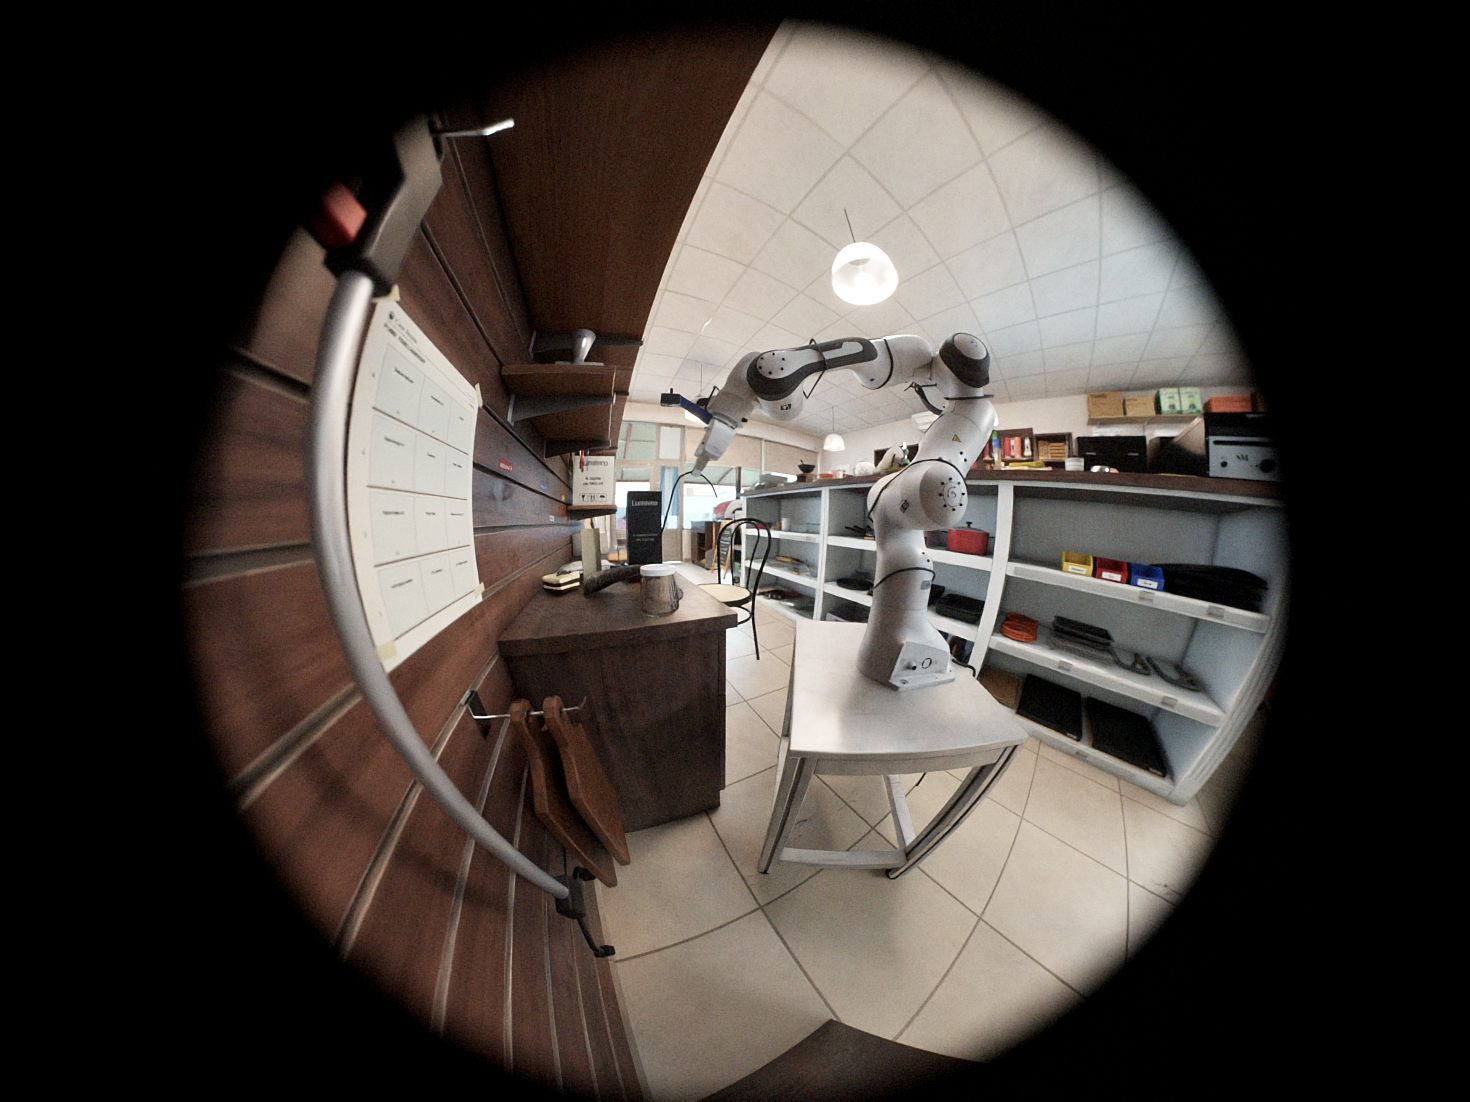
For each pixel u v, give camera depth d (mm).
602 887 306
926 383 376
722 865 415
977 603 1162
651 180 90
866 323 1852
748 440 5437
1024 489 753
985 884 193
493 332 186
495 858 107
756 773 750
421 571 141
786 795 298
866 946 167
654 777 486
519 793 217
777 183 537
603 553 1295
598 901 255
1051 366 1182
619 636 389
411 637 118
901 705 333
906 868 294
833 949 178
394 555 105
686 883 358
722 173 481
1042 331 876
